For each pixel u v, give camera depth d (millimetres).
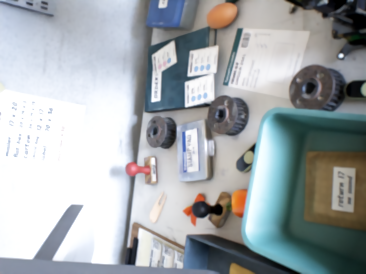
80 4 909
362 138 540
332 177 556
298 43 638
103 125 958
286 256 537
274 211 602
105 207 974
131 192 1009
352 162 537
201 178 762
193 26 850
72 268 95
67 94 906
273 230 602
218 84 774
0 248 850
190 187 810
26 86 857
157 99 893
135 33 988
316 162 580
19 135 853
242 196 652
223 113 732
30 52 857
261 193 589
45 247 127
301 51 632
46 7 858
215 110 726
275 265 573
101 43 942
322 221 571
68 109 908
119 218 996
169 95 861
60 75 895
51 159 895
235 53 745
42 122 878
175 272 93
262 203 591
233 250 635
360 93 542
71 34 902
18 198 863
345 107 567
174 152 861
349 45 562
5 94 835
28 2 838
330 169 558
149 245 895
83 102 927
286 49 655
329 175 560
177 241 826
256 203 587
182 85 829
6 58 832
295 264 516
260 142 579
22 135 856
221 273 712
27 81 858
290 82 643
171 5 838
